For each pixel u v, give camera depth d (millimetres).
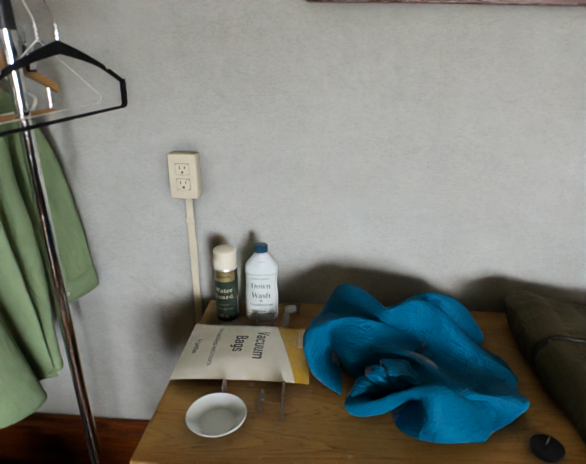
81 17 1051
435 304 1111
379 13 1012
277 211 1201
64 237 1163
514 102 1065
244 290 1298
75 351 953
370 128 1106
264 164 1155
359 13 1015
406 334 1002
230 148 1145
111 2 1035
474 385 870
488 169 1127
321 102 1090
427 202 1168
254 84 1084
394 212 1183
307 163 1148
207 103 1108
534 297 1066
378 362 894
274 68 1068
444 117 1087
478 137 1100
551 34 1006
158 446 794
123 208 1225
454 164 1127
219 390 930
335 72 1064
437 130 1099
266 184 1175
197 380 958
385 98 1079
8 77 743
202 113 1117
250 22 1035
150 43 1064
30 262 982
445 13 1004
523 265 1217
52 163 1097
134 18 1045
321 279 1269
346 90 1077
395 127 1102
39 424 1519
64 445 1545
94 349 1407
